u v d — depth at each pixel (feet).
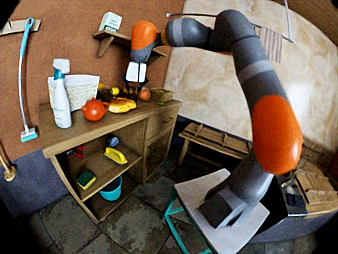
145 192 2.684
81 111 1.213
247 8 2.454
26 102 0.629
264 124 0.672
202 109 4.338
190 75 4.223
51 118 0.798
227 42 0.968
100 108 1.091
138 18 2.144
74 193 0.803
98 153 1.944
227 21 0.770
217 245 0.599
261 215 0.904
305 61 1.954
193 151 4.909
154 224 1.806
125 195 2.154
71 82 0.961
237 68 0.959
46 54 0.750
